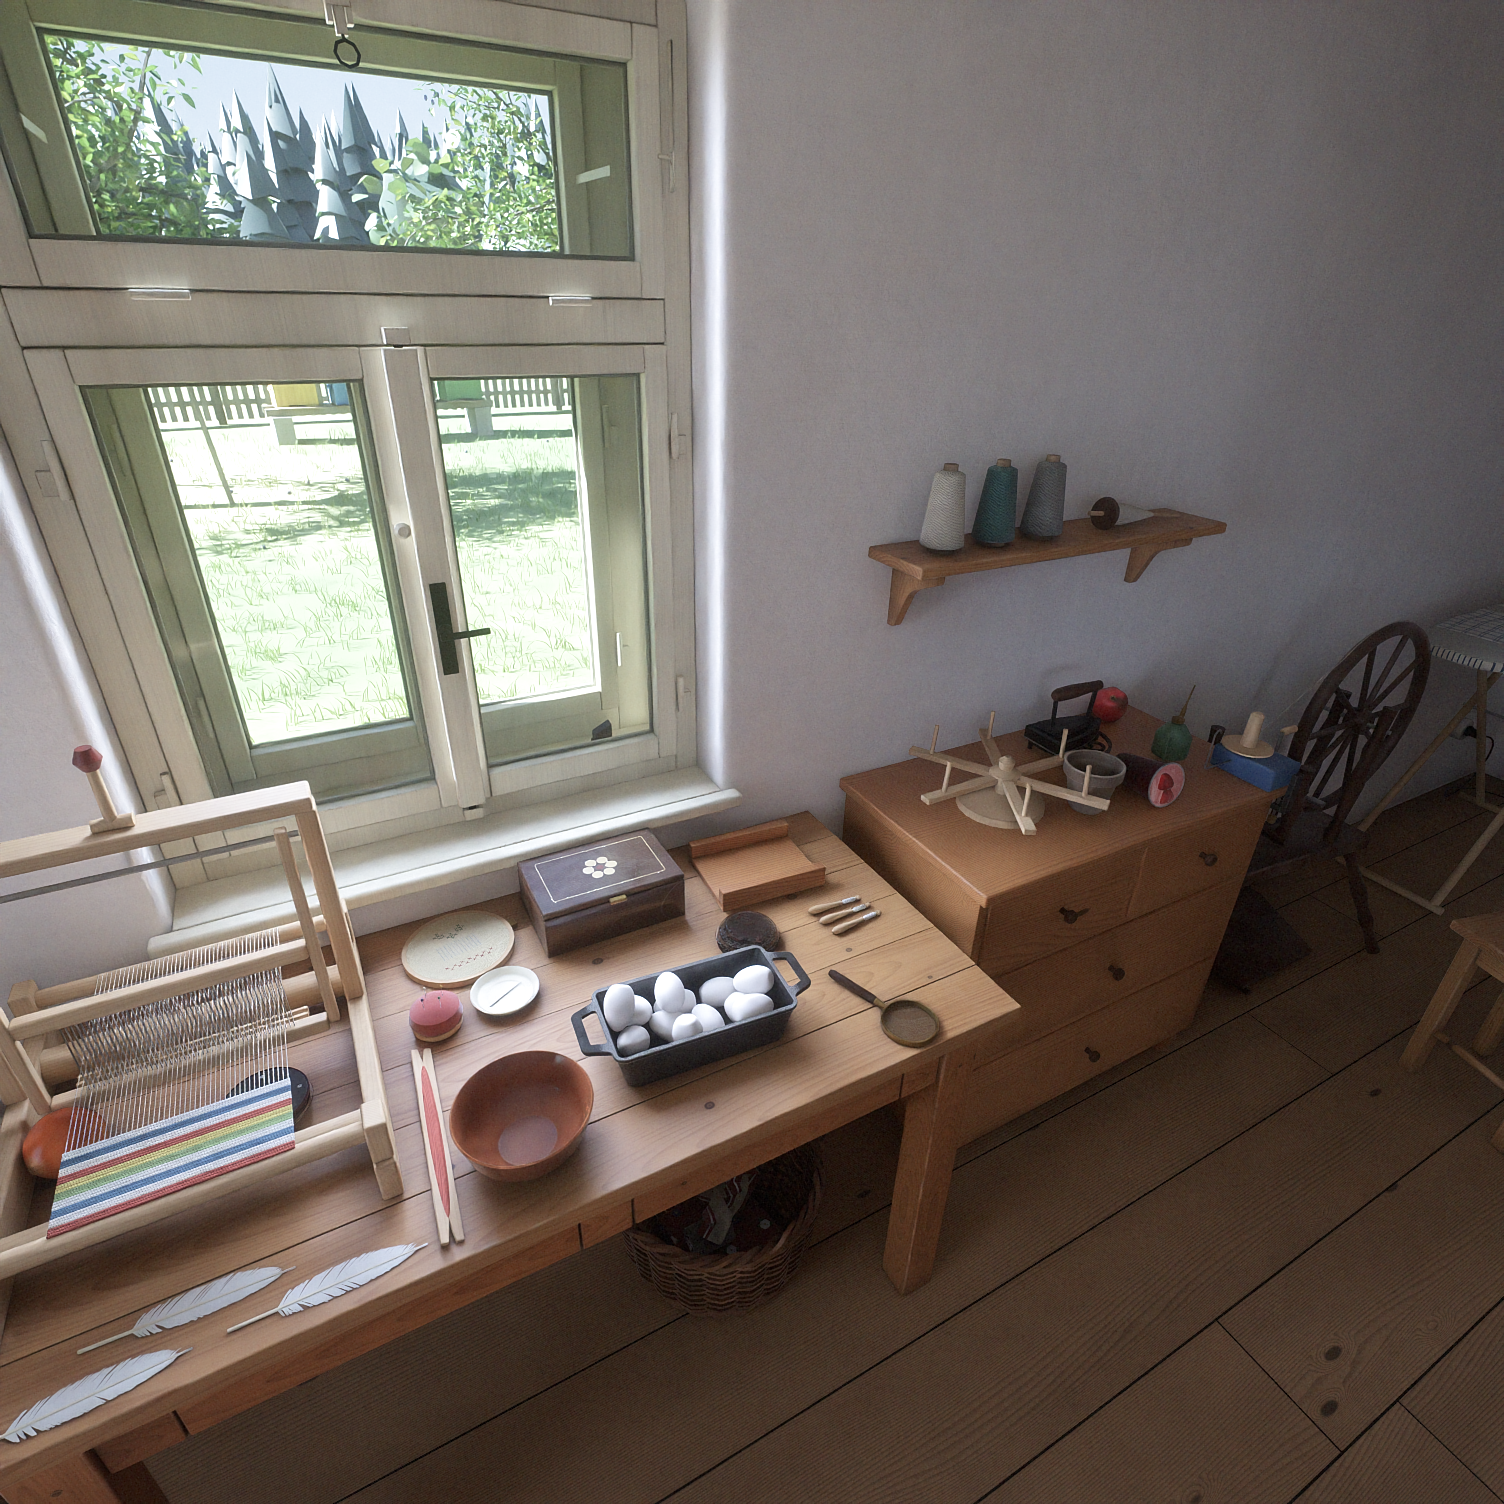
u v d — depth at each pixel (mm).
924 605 1676
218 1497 1334
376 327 1141
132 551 1125
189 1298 890
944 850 1538
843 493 1476
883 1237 1724
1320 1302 1630
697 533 1482
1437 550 2564
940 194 1326
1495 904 2731
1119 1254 1704
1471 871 2888
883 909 1481
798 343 1320
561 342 1258
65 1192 876
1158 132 1467
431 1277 922
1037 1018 1725
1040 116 1350
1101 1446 1418
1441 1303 1633
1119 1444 1421
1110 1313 1604
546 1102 1098
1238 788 1756
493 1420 1432
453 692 1379
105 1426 797
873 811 1672
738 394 1309
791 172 1206
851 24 1160
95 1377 824
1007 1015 1276
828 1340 1553
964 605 1727
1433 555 2566
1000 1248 1709
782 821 1648
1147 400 1726
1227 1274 1673
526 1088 1106
